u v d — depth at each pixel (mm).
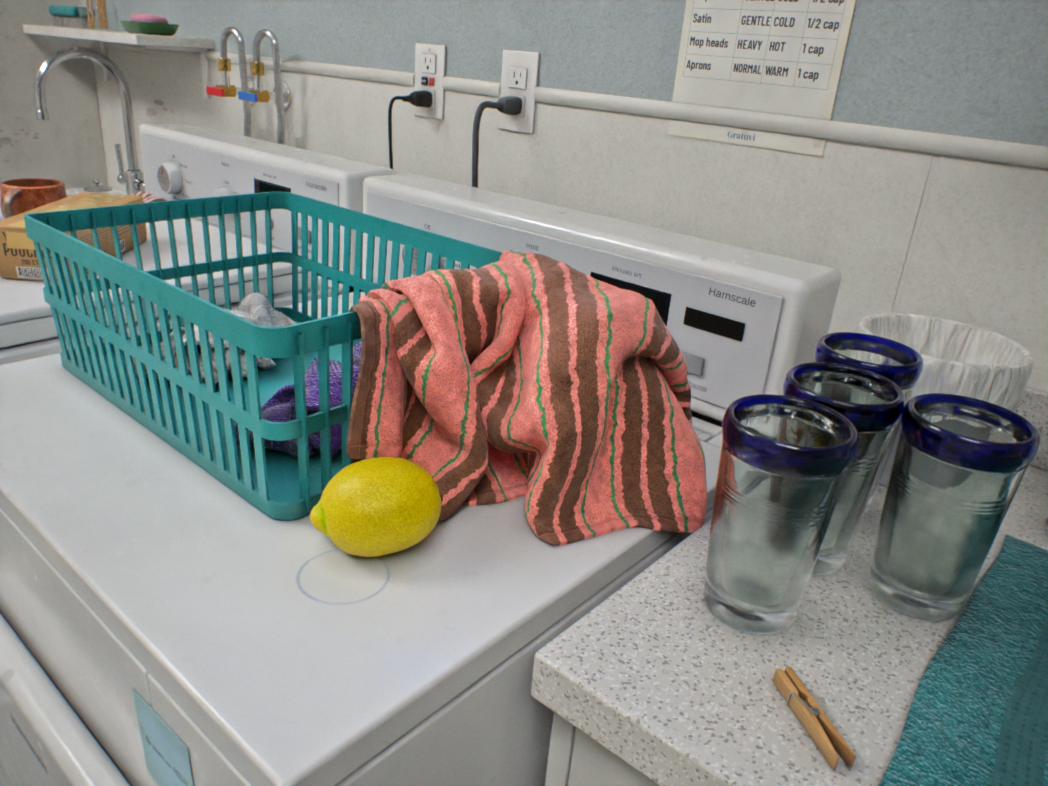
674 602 584
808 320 796
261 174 1329
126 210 892
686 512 681
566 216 990
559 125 1155
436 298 623
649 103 1043
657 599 586
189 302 611
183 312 622
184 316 623
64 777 608
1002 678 527
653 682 507
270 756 428
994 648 554
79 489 656
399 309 614
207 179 1450
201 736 473
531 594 573
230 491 671
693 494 691
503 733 577
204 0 1677
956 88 814
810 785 442
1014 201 805
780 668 527
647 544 666
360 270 964
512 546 627
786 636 558
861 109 880
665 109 1029
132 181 1918
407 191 1108
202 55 1720
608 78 1082
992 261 832
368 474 575
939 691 510
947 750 465
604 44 1073
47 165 2085
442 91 1284
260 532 619
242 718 450
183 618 522
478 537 635
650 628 556
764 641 551
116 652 546
